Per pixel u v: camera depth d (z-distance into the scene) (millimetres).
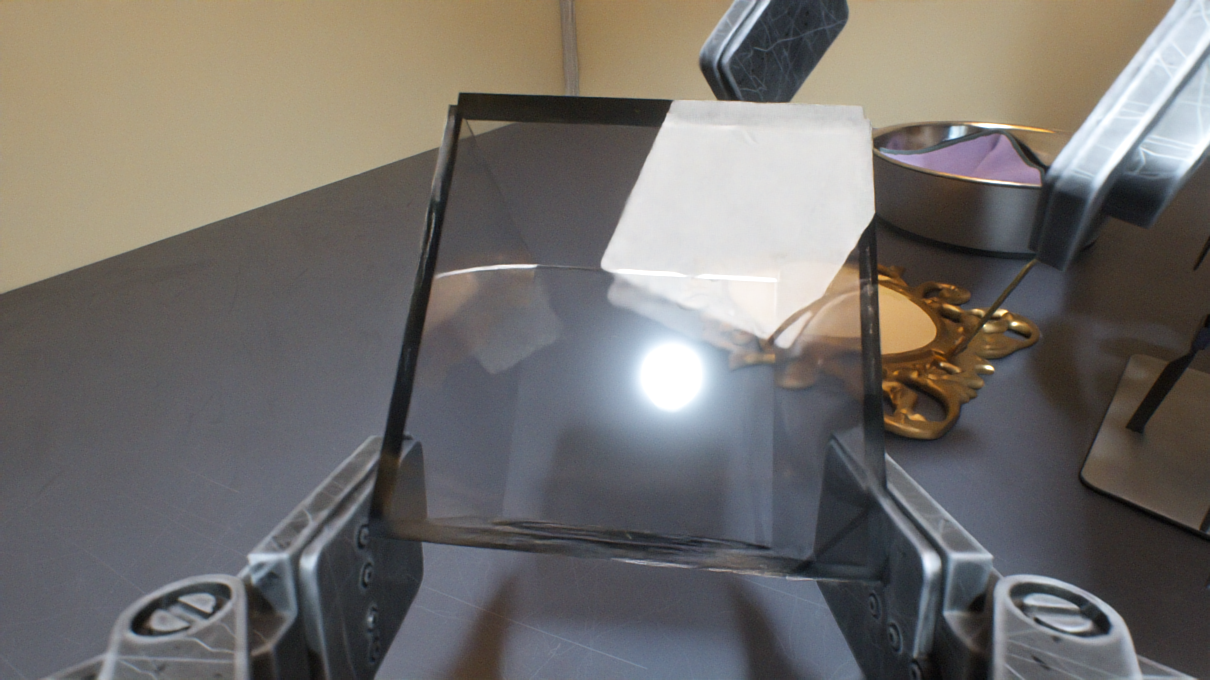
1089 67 764
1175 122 90
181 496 286
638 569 246
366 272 499
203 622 67
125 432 327
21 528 271
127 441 321
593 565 248
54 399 355
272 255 534
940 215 504
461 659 215
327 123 697
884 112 897
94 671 65
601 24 1038
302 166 682
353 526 85
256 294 468
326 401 348
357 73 717
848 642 99
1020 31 780
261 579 73
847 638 99
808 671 209
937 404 335
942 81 845
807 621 225
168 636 62
